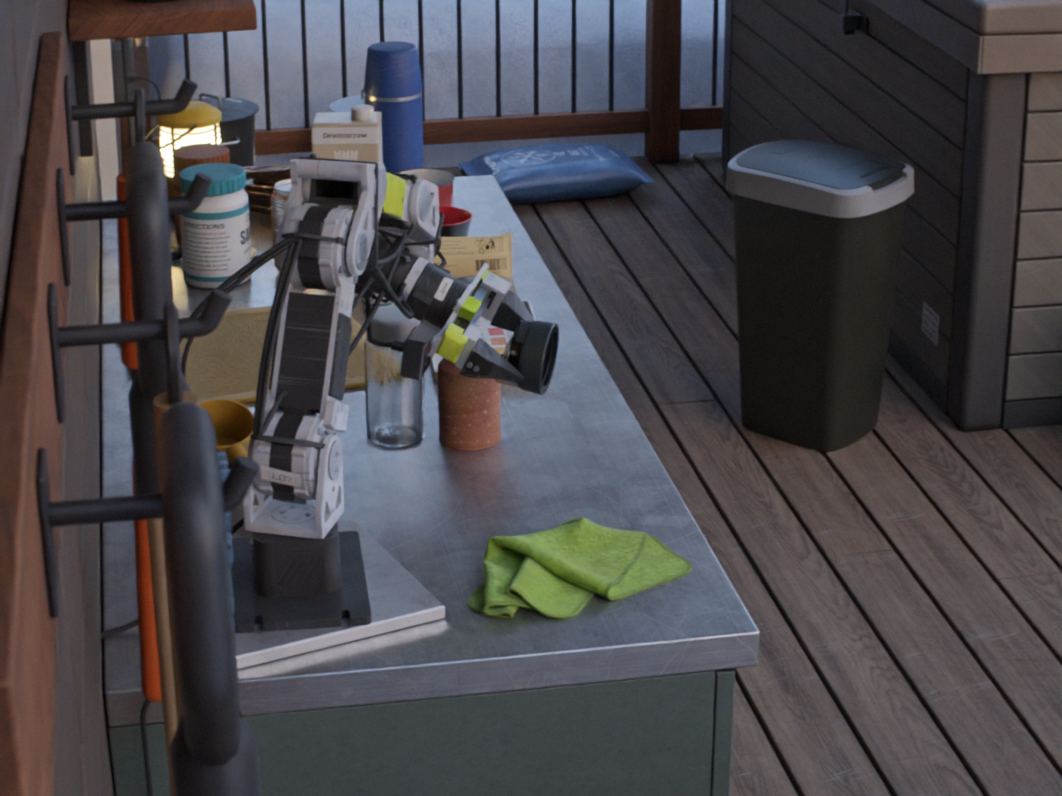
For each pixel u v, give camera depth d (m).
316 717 1.944
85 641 1.670
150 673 1.760
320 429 1.988
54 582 0.954
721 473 4.467
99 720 1.790
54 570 0.956
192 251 2.847
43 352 1.077
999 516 4.268
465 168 6.299
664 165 6.514
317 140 2.926
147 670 1.760
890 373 4.979
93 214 1.366
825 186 4.318
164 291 1.333
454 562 2.130
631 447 2.385
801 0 5.520
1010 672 3.694
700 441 4.618
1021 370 4.614
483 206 3.191
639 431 2.425
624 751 2.019
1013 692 3.631
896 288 4.997
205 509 0.912
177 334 1.160
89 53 3.154
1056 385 4.644
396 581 2.063
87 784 1.502
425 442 2.399
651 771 2.034
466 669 1.954
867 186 4.320
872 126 5.059
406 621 2.003
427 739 1.974
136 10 2.240
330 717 1.947
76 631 1.540
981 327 4.556
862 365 4.518
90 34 2.220
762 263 4.481
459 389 2.351
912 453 4.554
